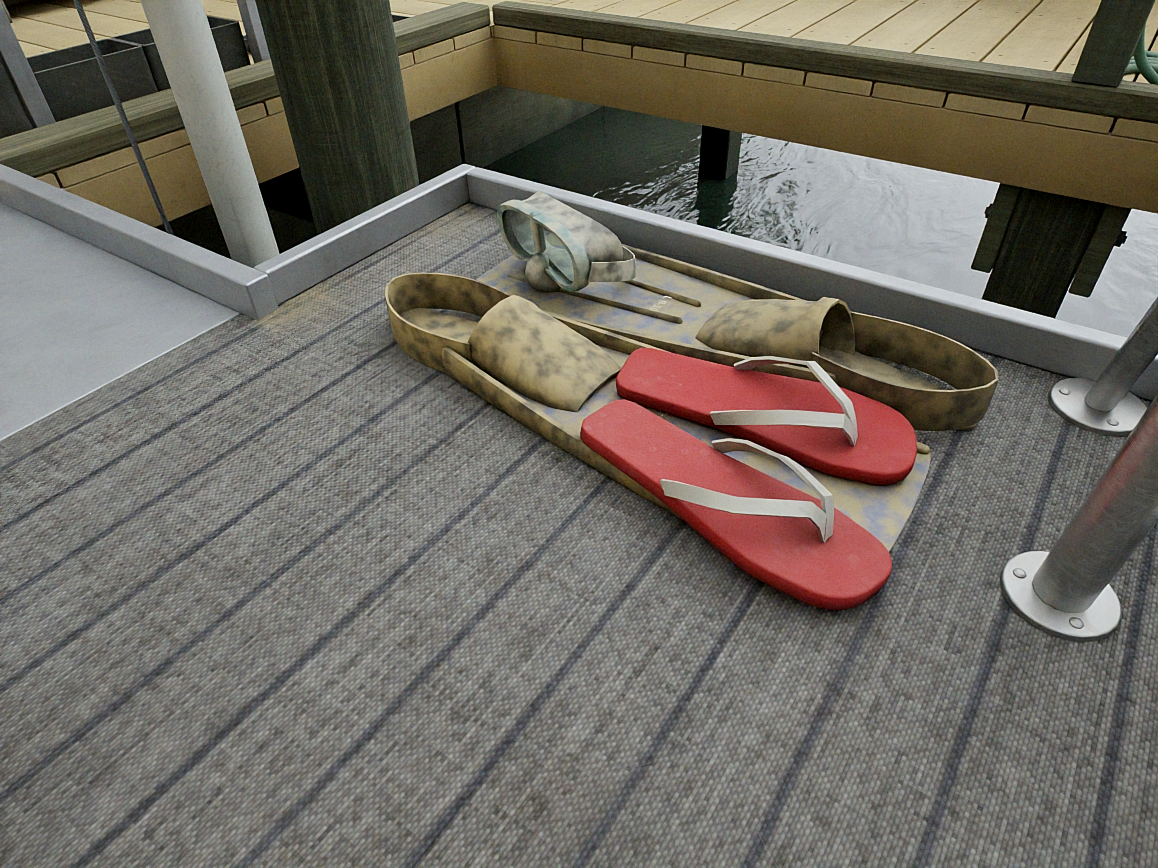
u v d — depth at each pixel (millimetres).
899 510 601
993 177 1414
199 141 1065
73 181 1234
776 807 435
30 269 960
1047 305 1510
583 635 526
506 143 3743
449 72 1811
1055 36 1653
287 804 444
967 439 668
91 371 785
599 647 518
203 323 850
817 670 500
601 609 542
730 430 660
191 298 894
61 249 1001
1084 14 1791
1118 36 1203
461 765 458
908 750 458
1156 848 413
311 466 665
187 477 659
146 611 552
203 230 2614
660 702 486
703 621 532
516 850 421
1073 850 413
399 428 701
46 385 768
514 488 637
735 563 550
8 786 456
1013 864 409
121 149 1280
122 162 1285
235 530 610
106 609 554
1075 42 1646
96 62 1316
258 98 1442
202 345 816
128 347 817
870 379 667
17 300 901
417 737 473
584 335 773
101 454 685
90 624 544
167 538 605
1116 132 1270
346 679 505
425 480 648
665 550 582
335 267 921
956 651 508
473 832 429
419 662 513
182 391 754
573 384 698
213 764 463
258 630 536
